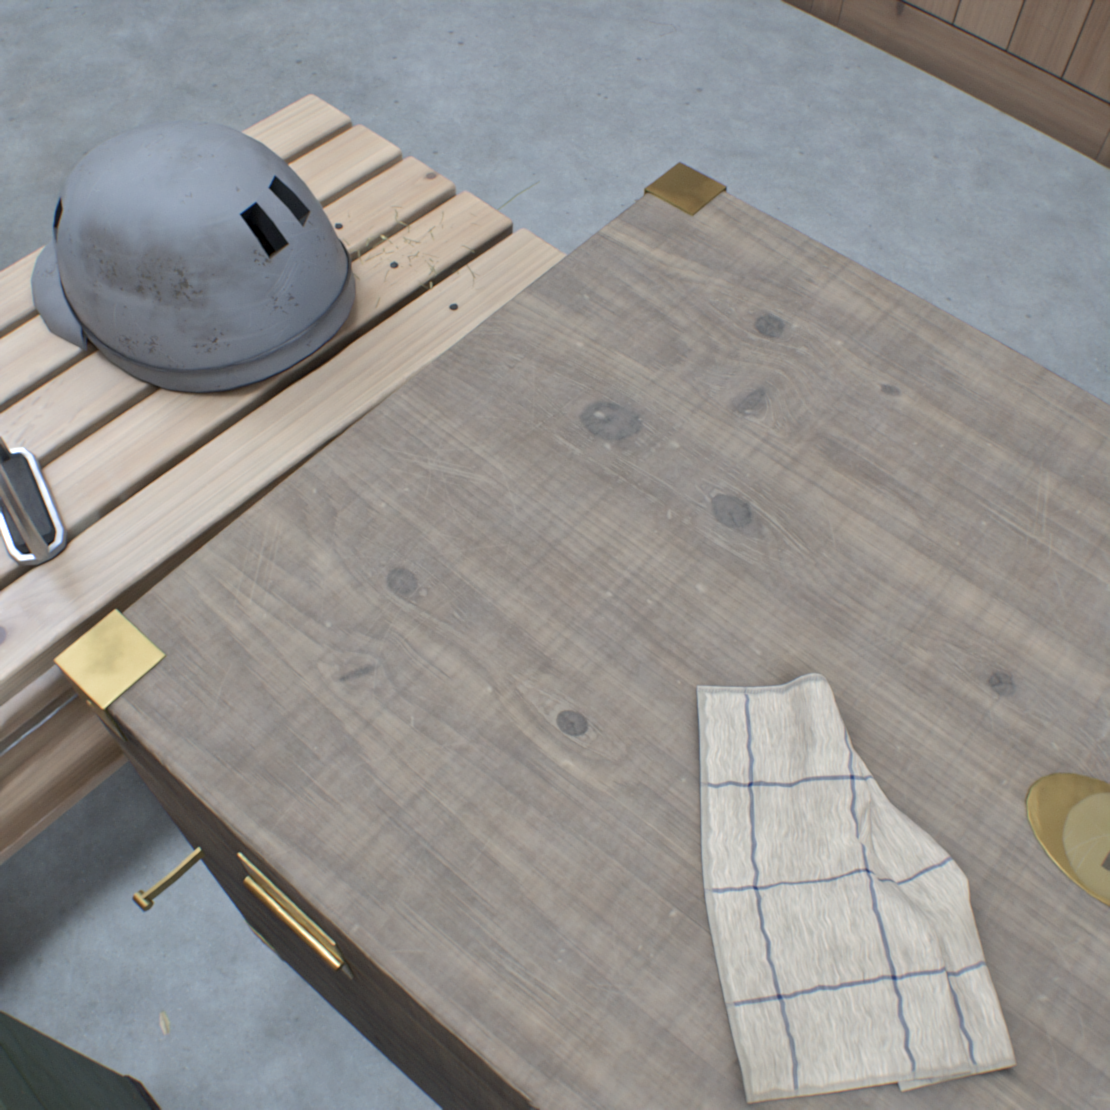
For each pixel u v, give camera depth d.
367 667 0.580
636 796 0.544
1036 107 1.865
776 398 0.685
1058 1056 0.477
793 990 0.492
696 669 0.583
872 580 0.614
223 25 2.022
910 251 1.707
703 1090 0.470
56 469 0.890
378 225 1.053
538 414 0.674
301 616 0.596
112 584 0.832
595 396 0.683
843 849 0.522
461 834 0.532
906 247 1.711
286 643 0.587
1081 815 0.538
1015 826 0.537
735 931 0.507
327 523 0.629
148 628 0.590
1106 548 0.628
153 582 0.854
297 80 1.925
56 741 1.066
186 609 0.597
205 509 0.871
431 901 0.514
